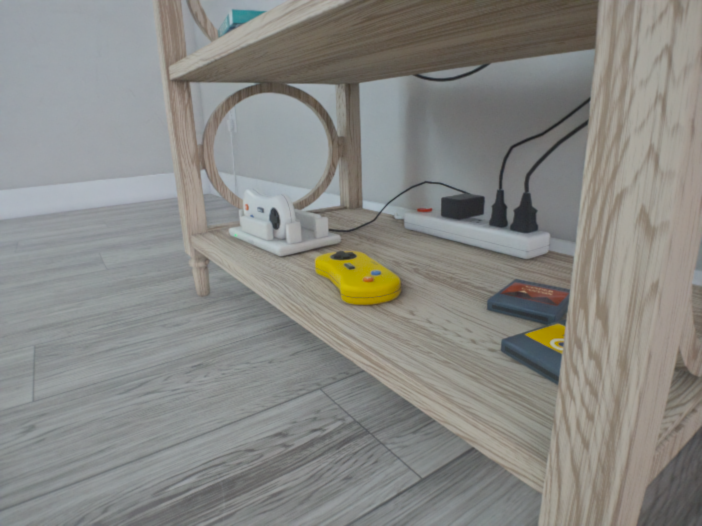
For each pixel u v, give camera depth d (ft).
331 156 3.077
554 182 2.312
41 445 1.451
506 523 1.121
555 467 0.739
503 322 1.339
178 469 1.344
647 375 0.595
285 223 2.118
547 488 0.761
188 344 2.147
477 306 1.462
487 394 0.988
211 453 1.411
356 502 1.208
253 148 5.506
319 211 3.101
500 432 0.864
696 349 0.841
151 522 1.154
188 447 1.440
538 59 2.246
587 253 0.625
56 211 6.017
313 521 1.151
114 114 6.203
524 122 2.388
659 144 0.521
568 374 0.687
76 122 5.957
